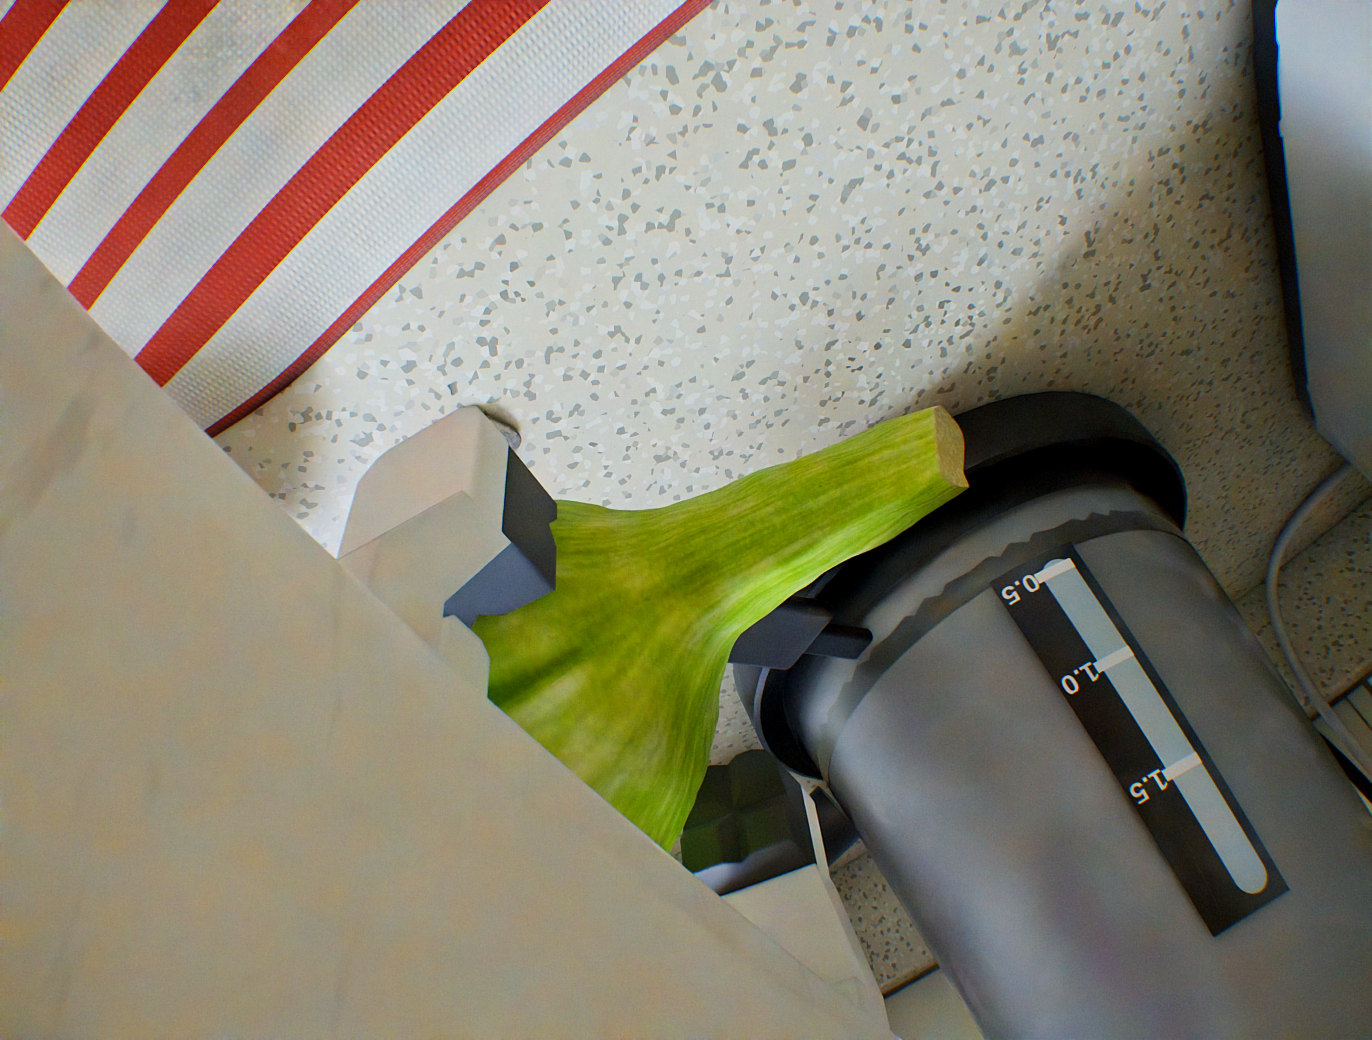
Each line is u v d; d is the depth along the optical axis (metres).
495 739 0.057
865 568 0.287
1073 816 0.227
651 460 0.260
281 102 0.163
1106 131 0.230
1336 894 0.196
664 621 0.117
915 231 0.235
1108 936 0.212
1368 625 0.410
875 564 0.285
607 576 0.116
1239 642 0.252
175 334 0.186
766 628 0.258
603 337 0.228
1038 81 0.213
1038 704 0.243
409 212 0.188
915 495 0.109
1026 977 0.227
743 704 0.342
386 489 0.099
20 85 0.142
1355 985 0.182
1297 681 0.419
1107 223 0.252
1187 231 0.264
